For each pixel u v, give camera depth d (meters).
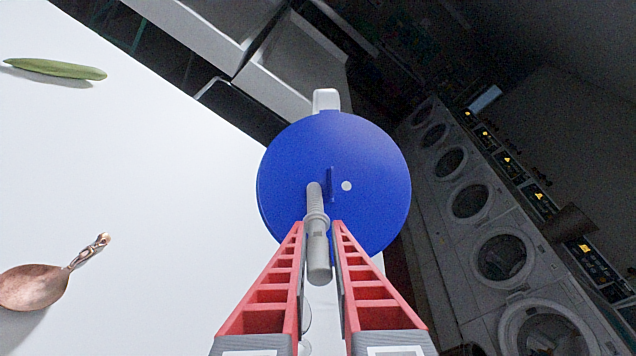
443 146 3.765
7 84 0.593
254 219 0.776
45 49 0.708
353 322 0.076
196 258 0.605
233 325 0.078
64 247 0.476
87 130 0.638
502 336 1.965
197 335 0.514
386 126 5.973
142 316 0.482
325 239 0.135
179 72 2.627
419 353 0.066
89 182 0.569
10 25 0.690
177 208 0.653
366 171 0.185
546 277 2.070
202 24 1.351
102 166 0.606
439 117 4.290
